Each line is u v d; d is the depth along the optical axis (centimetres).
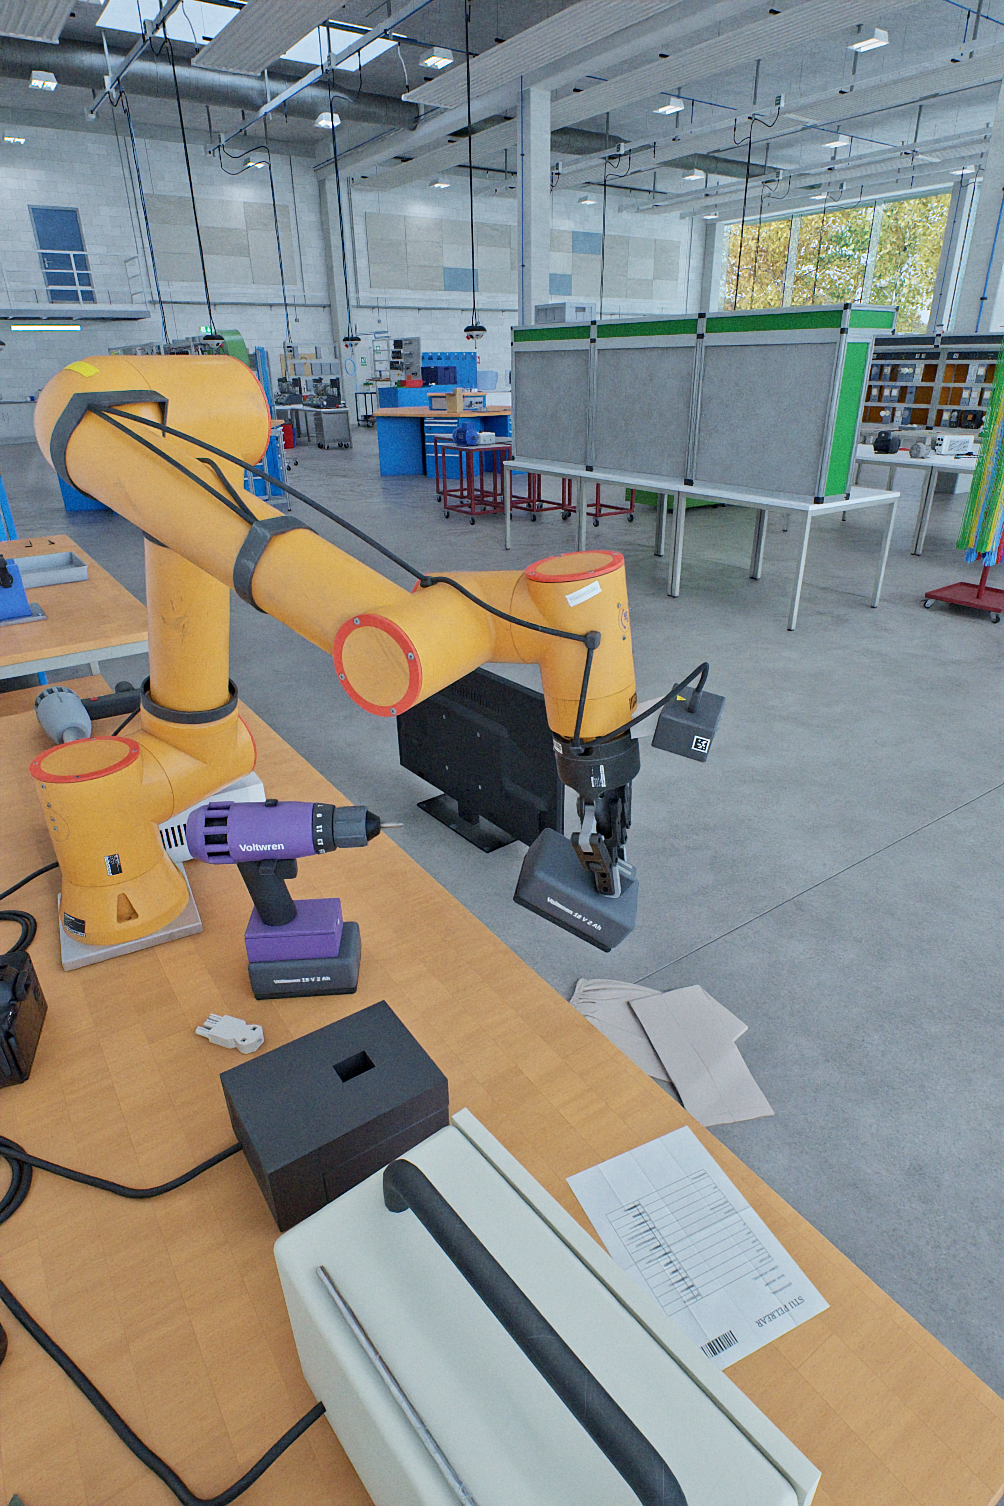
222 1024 84.0
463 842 284.2
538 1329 39.6
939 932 236.3
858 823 292.5
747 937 235.5
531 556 701.6
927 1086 186.2
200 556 65.4
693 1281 61.1
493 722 265.6
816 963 224.9
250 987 90.9
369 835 83.1
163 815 97.9
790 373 464.0
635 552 711.6
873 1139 173.7
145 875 96.3
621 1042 199.1
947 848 276.8
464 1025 85.3
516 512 909.4
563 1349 38.9
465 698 275.1
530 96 1410.8
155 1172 69.9
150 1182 69.1
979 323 931.9
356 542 766.9
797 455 474.6
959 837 283.0
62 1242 64.3
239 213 2026.2
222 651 96.3
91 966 94.3
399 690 60.0
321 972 87.6
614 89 1375.5
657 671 438.1
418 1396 40.9
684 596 576.9
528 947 232.8
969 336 886.4
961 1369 55.3
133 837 93.7
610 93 1398.7
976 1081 187.2
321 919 87.7
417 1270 46.7
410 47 1440.1
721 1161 70.3
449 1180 51.9
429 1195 46.2
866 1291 60.2
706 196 2385.1
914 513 879.2
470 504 890.0
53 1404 54.0
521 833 272.4
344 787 322.2
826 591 585.4
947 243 2229.4
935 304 2298.2
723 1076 188.6
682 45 1445.2
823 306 435.4
